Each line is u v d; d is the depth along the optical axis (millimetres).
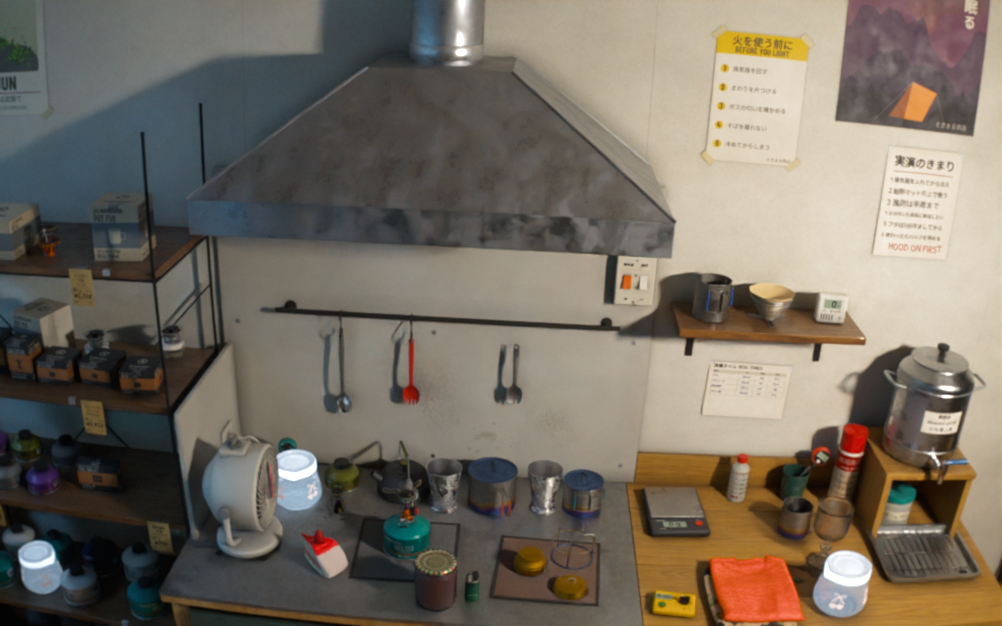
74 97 2081
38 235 1901
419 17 1801
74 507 2101
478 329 2241
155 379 2006
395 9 1984
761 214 2116
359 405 2332
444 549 2078
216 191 1687
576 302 2204
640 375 2267
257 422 2366
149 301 2268
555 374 2275
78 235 2063
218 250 2196
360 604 1882
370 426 2353
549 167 1695
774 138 2047
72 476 2228
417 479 2249
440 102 1740
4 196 2181
